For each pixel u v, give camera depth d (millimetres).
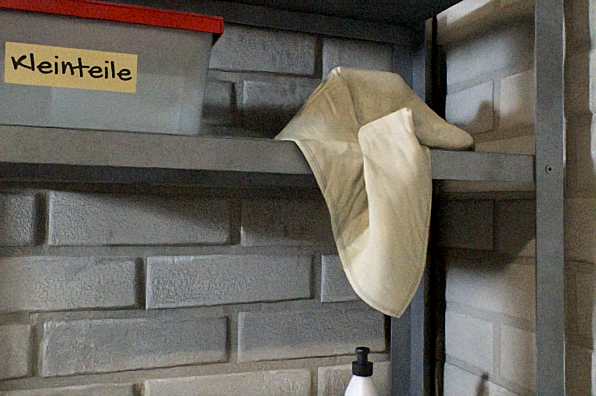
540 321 594
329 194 523
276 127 827
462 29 858
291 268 829
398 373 872
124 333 748
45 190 725
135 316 757
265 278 815
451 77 877
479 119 807
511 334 737
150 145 472
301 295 833
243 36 815
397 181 519
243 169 498
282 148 510
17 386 707
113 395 741
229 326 798
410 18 856
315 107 675
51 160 446
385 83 697
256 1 797
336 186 525
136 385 754
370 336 867
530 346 705
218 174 785
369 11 829
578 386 634
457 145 593
